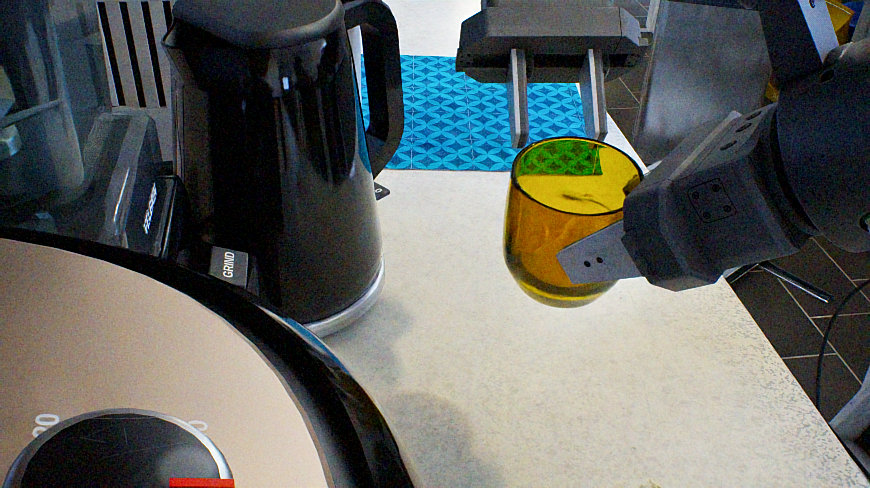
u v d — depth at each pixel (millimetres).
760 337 654
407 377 604
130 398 199
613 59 551
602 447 556
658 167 411
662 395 598
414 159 865
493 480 531
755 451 558
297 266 587
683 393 601
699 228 376
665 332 655
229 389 212
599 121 512
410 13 1224
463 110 962
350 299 629
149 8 695
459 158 870
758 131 362
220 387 211
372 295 654
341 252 603
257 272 511
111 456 160
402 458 225
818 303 2134
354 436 218
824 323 2069
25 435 181
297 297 599
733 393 602
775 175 351
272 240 572
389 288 688
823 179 325
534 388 599
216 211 566
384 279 683
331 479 199
